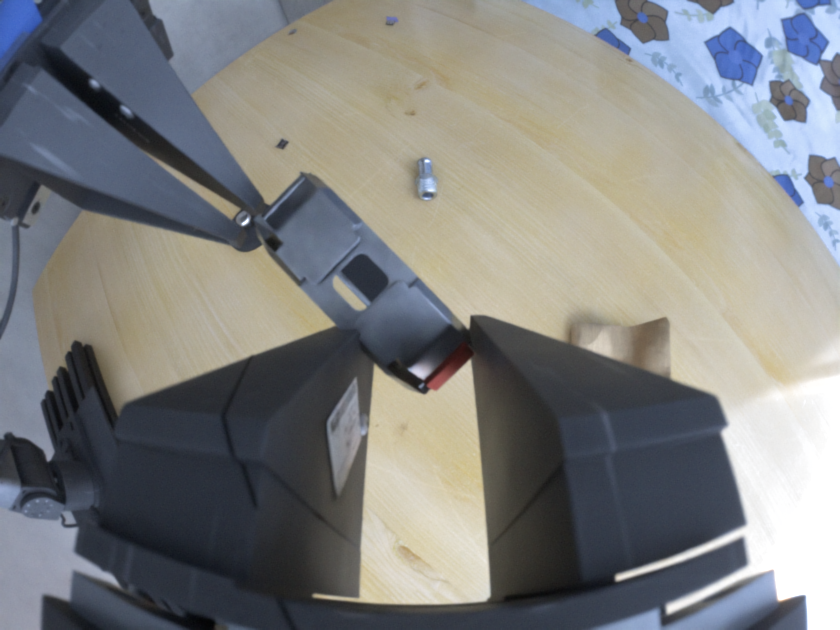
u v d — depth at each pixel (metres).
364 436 0.102
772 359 0.315
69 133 0.055
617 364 0.059
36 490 0.184
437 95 0.454
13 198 0.064
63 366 0.404
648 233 0.374
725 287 0.347
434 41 0.494
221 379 0.055
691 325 0.341
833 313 0.312
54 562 0.245
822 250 0.340
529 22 0.500
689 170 0.394
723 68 0.332
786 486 0.266
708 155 0.399
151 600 0.271
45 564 0.224
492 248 0.385
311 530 0.050
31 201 0.080
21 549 0.196
